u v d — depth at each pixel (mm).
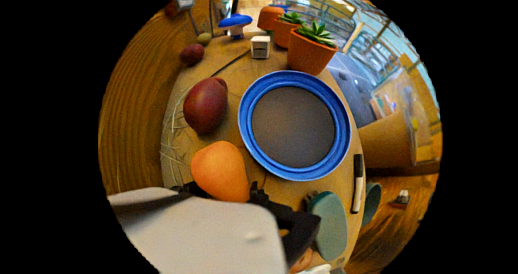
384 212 234
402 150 282
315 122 158
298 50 120
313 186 142
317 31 83
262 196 74
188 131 147
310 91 171
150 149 103
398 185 317
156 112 121
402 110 274
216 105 102
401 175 367
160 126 138
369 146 675
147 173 82
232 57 193
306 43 98
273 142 147
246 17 131
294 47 120
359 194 126
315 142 151
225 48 205
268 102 161
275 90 168
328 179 145
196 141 144
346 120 139
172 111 152
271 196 136
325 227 83
